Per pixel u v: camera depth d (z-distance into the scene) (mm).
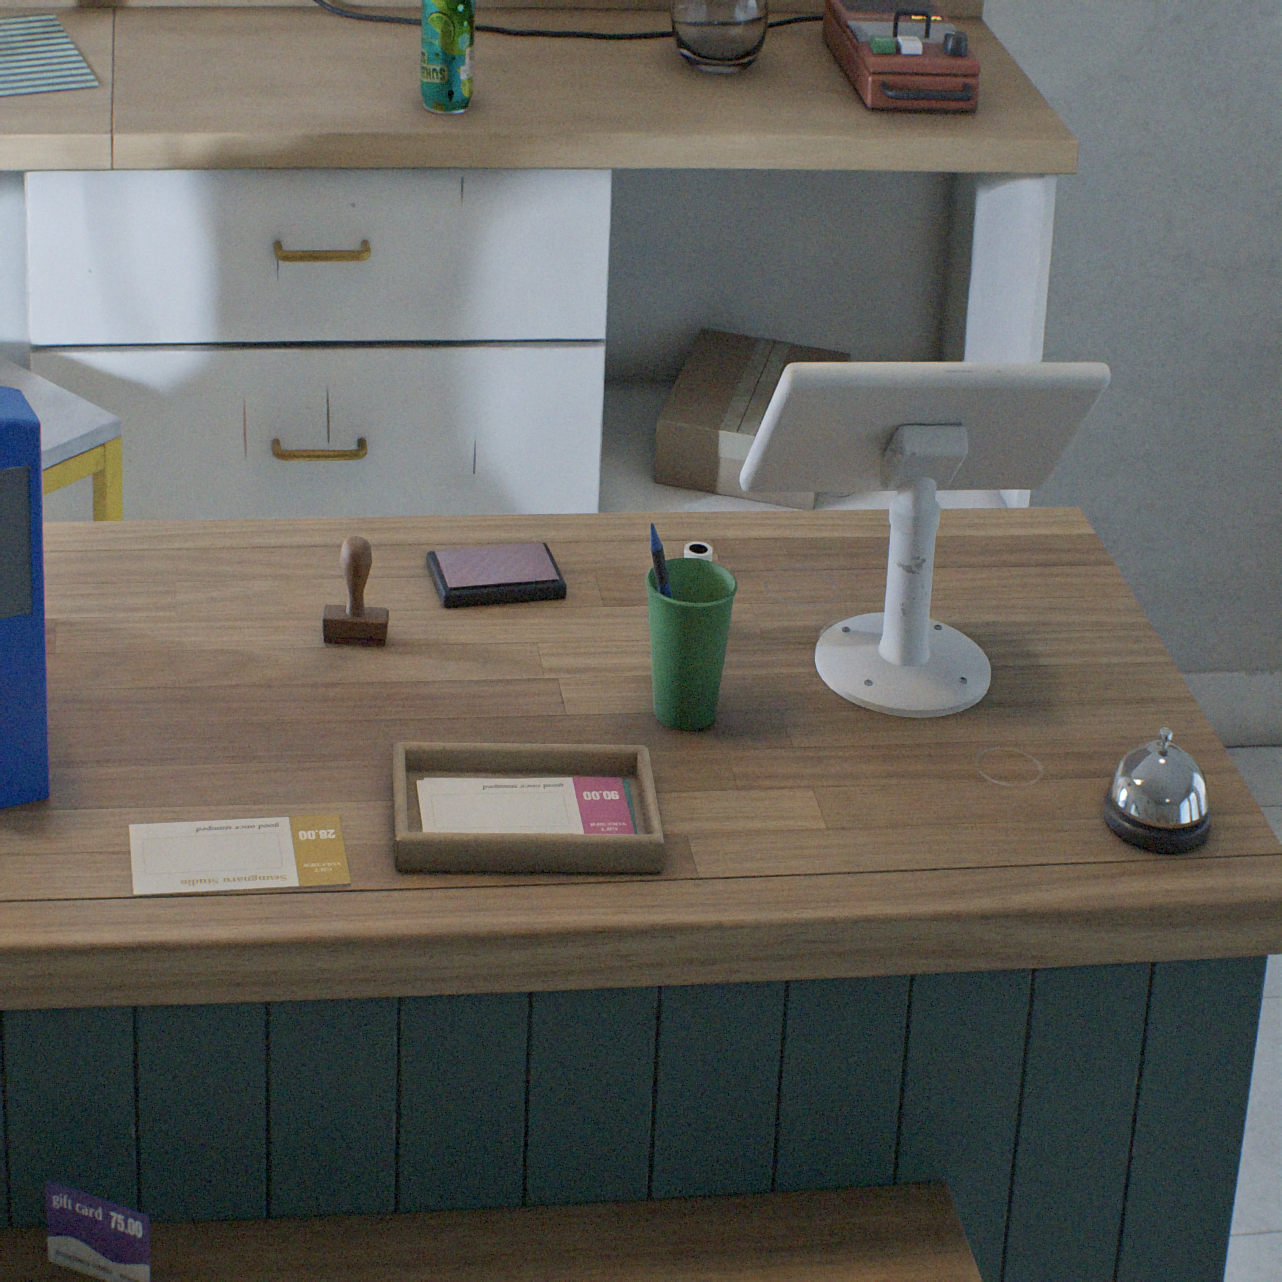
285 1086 2117
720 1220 2183
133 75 3629
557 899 2110
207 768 2226
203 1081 2104
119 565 2490
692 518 2638
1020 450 2394
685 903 2117
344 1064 2119
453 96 3562
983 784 2284
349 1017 2107
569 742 2295
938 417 2324
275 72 3668
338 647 2397
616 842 2136
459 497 3700
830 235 4131
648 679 2387
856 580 2559
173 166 3472
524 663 2396
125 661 2354
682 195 4075
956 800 2261
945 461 2338
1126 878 2183
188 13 3851
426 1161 2158
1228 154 4221
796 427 2319
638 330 4129
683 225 4089
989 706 2388
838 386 2260
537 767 2239
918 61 3674
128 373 3572
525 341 3671
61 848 2119
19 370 3289
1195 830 2218
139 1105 2102
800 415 2299
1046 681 2430
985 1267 2275
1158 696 2421
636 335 4131
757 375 3993
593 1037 2147
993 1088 2222
